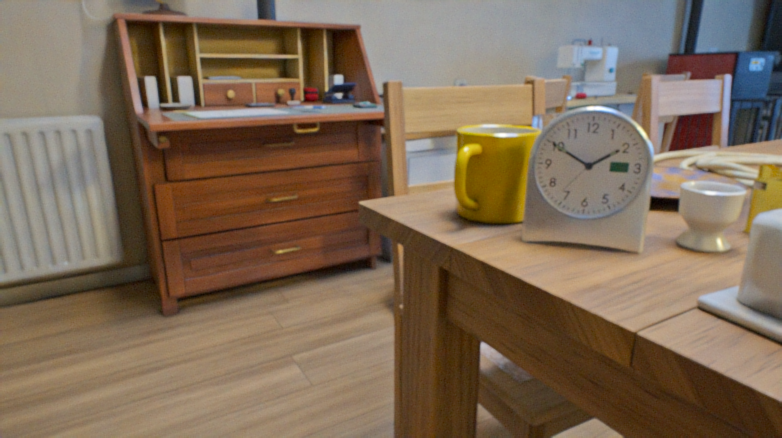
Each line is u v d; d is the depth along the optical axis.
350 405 1.411
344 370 1.575
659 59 3.755
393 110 0.930
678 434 0.335
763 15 4.319
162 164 1.775
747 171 0.706
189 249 1.875
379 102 2.151
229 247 1.958
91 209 1.977
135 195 2.170
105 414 1.379
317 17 2.379
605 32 3.393
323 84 2.278
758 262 0.303
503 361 0.791
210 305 2.013
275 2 2.113
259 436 1.293
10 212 1.848
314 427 1.325
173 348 1.703
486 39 2.908
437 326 0.550
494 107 1.041
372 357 1.645
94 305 2.017
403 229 0.517
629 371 0.360
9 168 1.814
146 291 2.142
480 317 0.499
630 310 0.328
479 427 1.323
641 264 0.405
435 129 0.983
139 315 1.933
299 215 2.068
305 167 2.051
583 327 0.335
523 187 0.498
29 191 1.861
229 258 1.964
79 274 2.136
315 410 1.391
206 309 1.979
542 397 0.706
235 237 1.953
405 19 2.615
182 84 1.973
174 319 1.901
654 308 0.331
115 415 1.375
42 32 1.874
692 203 0.427
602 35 3.385
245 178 1.916
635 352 0.304
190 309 1.980
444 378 0.576
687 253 0.429
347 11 2.446
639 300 0.342
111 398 1.446
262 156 1.935
